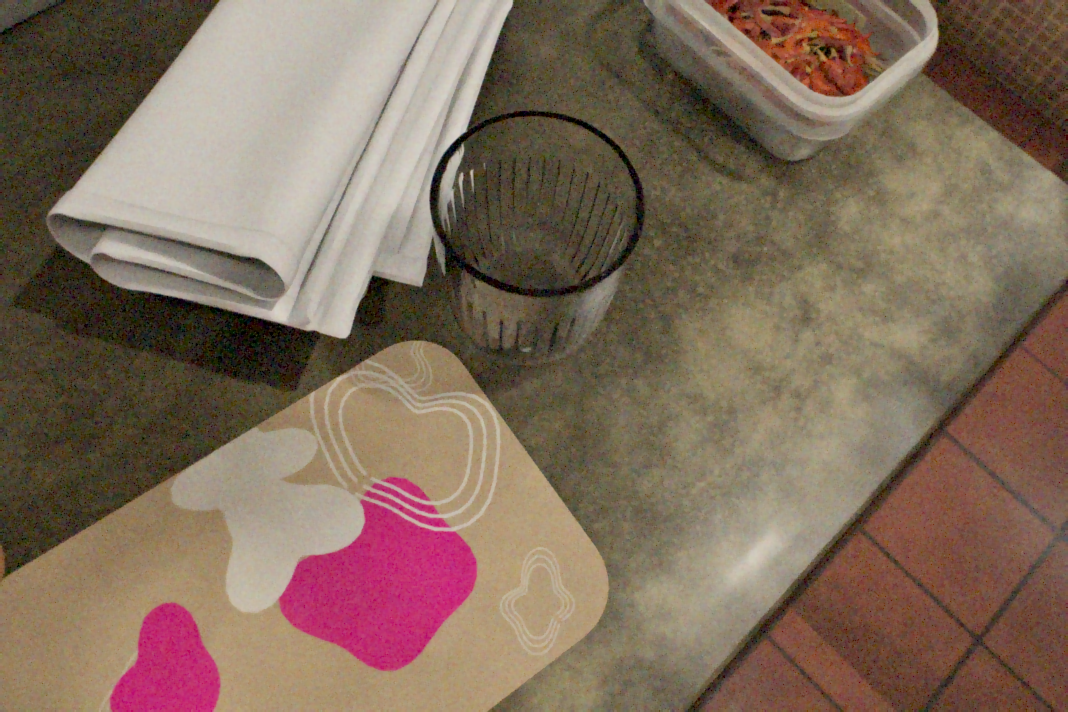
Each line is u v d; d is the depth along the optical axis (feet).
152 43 1.511
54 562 1.154
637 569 1.217
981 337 1.397
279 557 1.177
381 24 1.340
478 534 1.207
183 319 1.315
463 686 1.129
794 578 1.227
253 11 1.362
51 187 1.387
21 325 1.294
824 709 3.610
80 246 1.168
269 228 1.089
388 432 1.255
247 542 1.181
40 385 1.261
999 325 1.408
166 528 1.181
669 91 1.547
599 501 1.251
